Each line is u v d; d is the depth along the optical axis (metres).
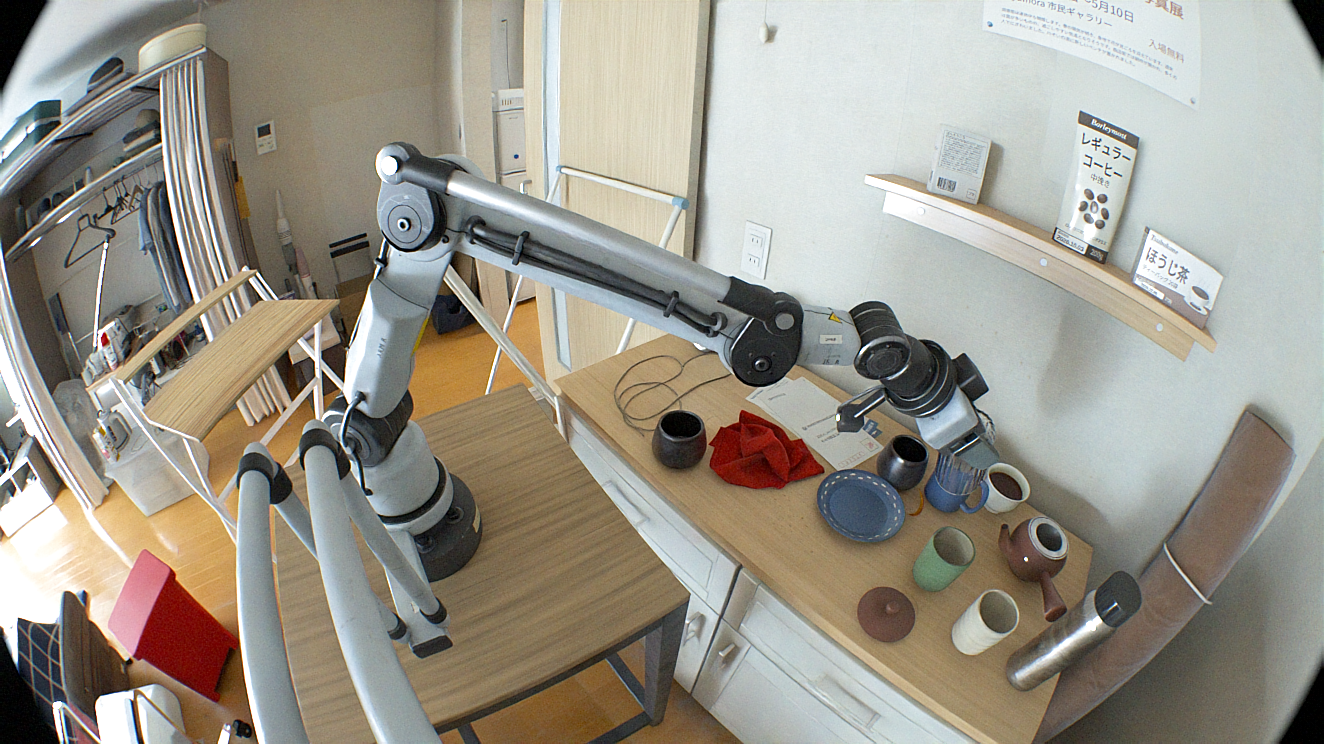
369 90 1.988
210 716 0.552
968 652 0.398
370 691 0.081
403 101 2.177
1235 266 0.240
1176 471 0.379
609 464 0.785
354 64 1.830
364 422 0.353
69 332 0.830
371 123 2.111
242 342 1.096
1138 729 0.247
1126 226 0.386
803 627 0.508
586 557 0.515
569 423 0.866
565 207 1.424
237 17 1.103
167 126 0.860
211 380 0.913
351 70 1.838
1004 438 0.653
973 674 0.386
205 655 0.656
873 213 0.722
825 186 0.775
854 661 0.453
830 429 0.780
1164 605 0.286
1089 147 0.353
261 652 0.081
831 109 0.697
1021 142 0.474
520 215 0.230
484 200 0.224
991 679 0.374
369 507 0.244
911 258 0.698
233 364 0.990
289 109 1.689
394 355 0.328
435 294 0.330
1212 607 0.255
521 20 2.364
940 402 0.341
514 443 0.670
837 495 0.647
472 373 2.270
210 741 0.472
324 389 1.793
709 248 1.069
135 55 0.652
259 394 1.734
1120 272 0.389
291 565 0.424
